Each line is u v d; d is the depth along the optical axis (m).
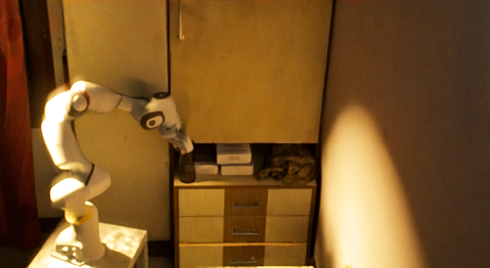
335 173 3.245
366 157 2.659
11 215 3.800
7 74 3.361
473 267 1.635
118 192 3.688
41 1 3.343
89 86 3.085
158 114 3.265
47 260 3.150
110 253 3.201
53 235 3.285
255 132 3.548
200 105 3.455
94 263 3.146
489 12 1.550
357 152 2.806
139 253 3.282
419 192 2.030
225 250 3.737
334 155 3.270
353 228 2.874
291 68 3.380
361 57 2.743
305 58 3.358
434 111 1.904
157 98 3.264
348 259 2.966
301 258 3.793
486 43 1.565
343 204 3.069
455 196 1.749
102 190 3.047
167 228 3.823
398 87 2.242
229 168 3.601
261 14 3.235
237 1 3.197
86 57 3.296
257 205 3.623
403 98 2.188
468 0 1.669
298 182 3.586
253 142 3.579
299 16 3.249
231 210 3.630
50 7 3.366
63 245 3.139
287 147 3.635
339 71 3.161
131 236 3.299
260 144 3.863
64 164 2.966
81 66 3.318
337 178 3.199
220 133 3.541
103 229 3.332
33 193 3.725
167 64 3.364
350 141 2.933
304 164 3.572
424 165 1.986
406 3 2.160
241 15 3.232
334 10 3.278
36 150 3.759
